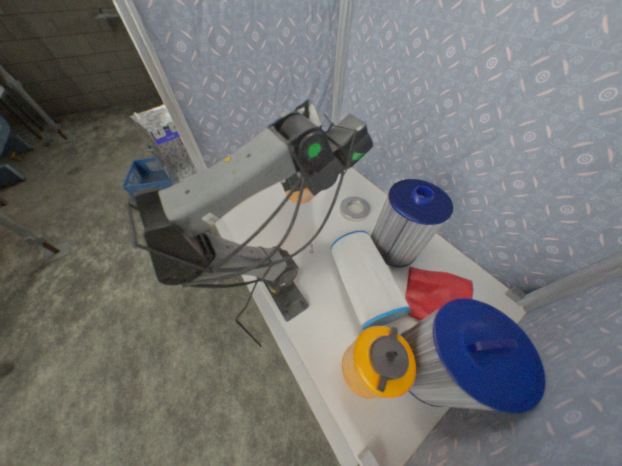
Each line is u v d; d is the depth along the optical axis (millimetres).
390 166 800
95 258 1592
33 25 2399
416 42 551
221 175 281
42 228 1760
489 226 602
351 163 376
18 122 2792
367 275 529
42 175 2174
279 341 547
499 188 541
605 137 375
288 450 985
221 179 277
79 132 2692
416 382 416
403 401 473
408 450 427
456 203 651
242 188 280
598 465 195
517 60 421
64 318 1331
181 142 1354
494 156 520
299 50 670
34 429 1022
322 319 578
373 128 787
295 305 590
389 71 643
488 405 287
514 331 344
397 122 696
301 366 515
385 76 660
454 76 516
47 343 1246
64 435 1010
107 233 1734
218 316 1345
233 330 1295
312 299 611
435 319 354
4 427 1026
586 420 236
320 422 454
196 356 1211
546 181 463
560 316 449
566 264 497
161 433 1017
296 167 313
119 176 2172
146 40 457
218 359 1203
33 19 2375
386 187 864
